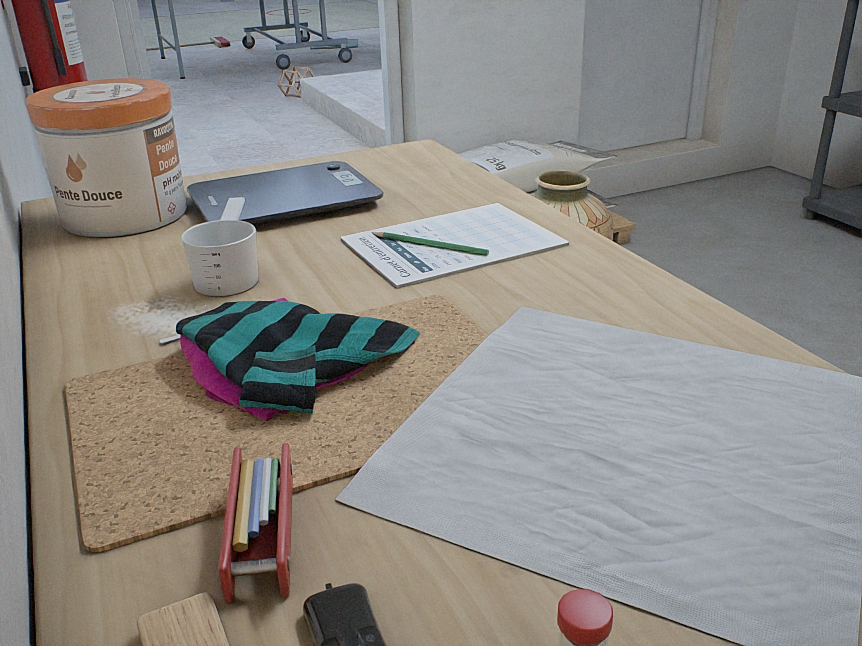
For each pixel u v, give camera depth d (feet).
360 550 1.596
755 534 1.601
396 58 10.119
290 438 1.907
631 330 2.345
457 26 9.870
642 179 12.120
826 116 10.397
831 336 8.191
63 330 2.446
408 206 3.327
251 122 16.541
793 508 1.664
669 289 2.584
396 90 10.294
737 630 1.397
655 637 1.393
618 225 10.349
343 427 1.941
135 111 2.947
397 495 1.731
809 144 12.365
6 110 4.305
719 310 2.448
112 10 8.220
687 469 1.783
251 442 1.897
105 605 1.488
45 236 3.137
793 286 9.219
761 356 2.198
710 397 2.030
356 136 15.279
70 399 2.082
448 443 1.869
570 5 10.407
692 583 1.493
